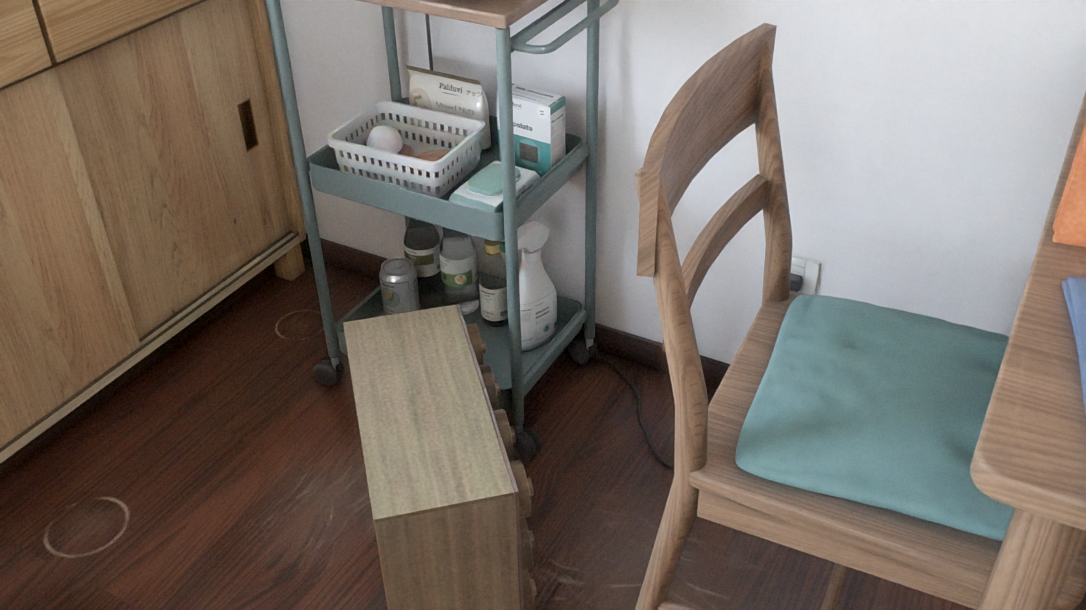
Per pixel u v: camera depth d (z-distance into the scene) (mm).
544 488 1664
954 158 1433
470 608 1360
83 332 1696
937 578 1024
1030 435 726
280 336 2002
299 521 1617
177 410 1833
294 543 1581
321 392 1866
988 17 1318
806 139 1525
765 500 1059
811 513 1042
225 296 1970
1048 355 796
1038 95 1338
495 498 1256
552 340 1769
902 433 1069
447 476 1281
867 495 1033
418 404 1390
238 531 1603
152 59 1694
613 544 1568
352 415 1814
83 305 1681
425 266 1881
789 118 1521
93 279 1684
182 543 1586
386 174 1605
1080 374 778
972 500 1014
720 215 1183
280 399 1852
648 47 1572
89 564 1557
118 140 1678
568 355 1939
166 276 1851
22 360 1606
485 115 1693
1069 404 751
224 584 1521
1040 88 1333
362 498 1654
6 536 1605
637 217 1749
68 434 1789
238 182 1949
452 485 1268
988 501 1013
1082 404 751
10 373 1593
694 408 1045
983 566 985
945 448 1057
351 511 1632
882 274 1581
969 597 1019
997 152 1401
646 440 1750
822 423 1098
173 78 1744
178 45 1734
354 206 2077
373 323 1539
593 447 1739
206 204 1890
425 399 1398
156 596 1506
